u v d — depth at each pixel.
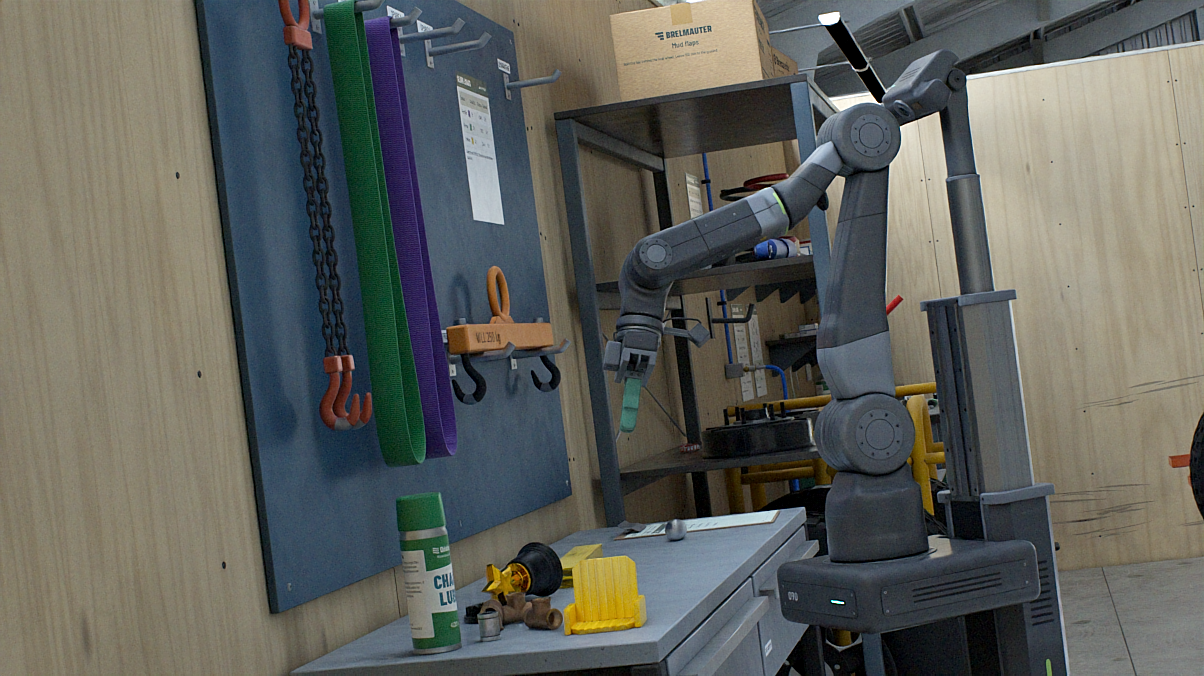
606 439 4.152
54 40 2.024
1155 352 8.324
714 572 2.885
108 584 1.988
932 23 12.638
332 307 2.574
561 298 4.127
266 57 2.582
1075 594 7.706
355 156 2.753
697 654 2.495
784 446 4.226
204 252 2.336
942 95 2.591
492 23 3.795
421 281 2.895
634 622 2.393
